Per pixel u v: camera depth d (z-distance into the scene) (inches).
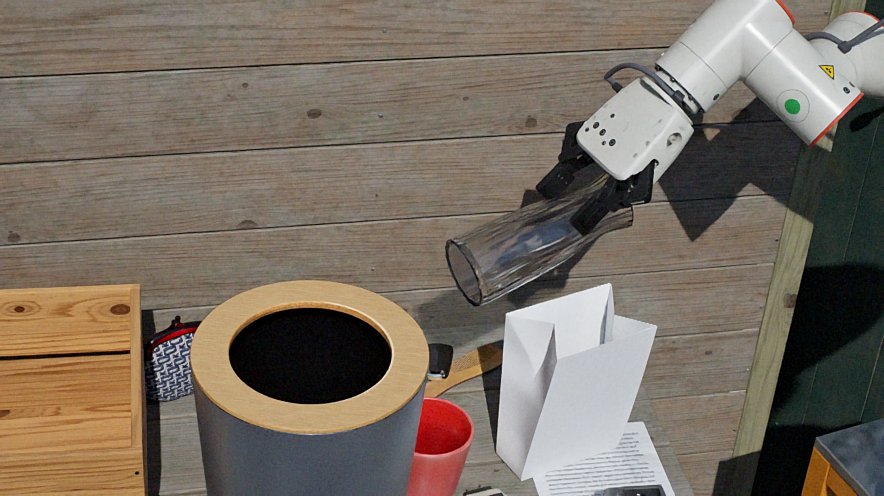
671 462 80.77
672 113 68.67
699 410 97.00
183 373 81.18
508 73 80.72
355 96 79.62
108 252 81.74
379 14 77.30
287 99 78.91
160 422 80.71
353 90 79.40
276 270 84.58
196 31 75.78
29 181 78.43
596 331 79.55
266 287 70.24
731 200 88.33
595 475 79.60
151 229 81.48
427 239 85.49
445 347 86.08
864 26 71.56
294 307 69.68
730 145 86.15
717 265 90.79
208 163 79.98
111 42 75.19
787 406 114.17
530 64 80.70
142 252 82.17
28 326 76.77
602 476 79.58
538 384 75.71
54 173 78.47
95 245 81.34
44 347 77.62
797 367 112.10
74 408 80.04
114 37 75.07
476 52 79.63
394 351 67.22
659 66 69.47
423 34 78.42
